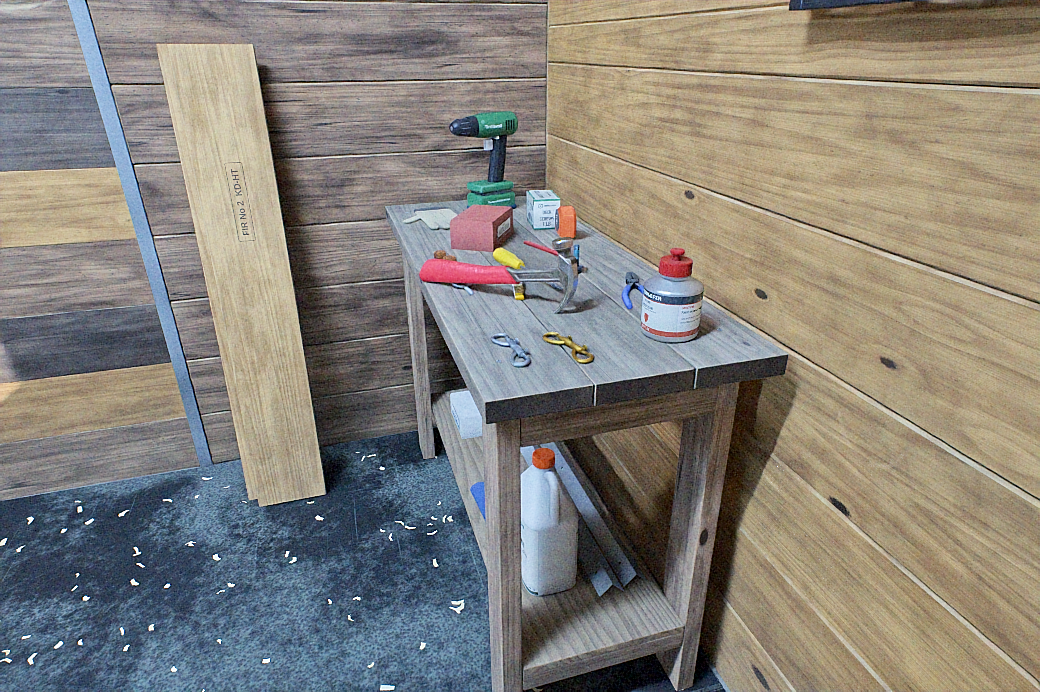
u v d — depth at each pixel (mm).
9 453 1840
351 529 1738
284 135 1699
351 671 1347
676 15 1174
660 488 1485
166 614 1490
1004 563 705
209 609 1500
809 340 944
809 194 905
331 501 1846
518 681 1144
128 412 1889
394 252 1915
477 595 1526
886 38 758
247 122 1569
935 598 798
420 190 1862
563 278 1034
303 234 1817
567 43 1663
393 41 1683
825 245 889
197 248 1753
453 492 1877
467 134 1621
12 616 1496
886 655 888
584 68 1580
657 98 1266
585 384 847
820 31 851
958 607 768
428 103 1770
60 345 1760
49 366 1774
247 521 1773
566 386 842
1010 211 648
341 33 1641
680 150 1210
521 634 1096
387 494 1871
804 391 969
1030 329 645
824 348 917
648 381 872
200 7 1537
